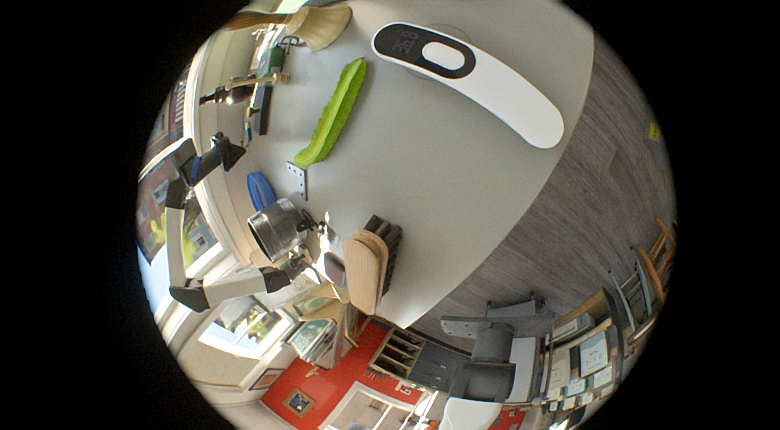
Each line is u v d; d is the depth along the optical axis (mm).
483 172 129
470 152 126
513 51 62
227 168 243
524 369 527
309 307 906
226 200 365
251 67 158
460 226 165
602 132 333
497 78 71
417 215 181
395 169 165
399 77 113
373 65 113
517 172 115
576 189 571
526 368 523
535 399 327
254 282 301
